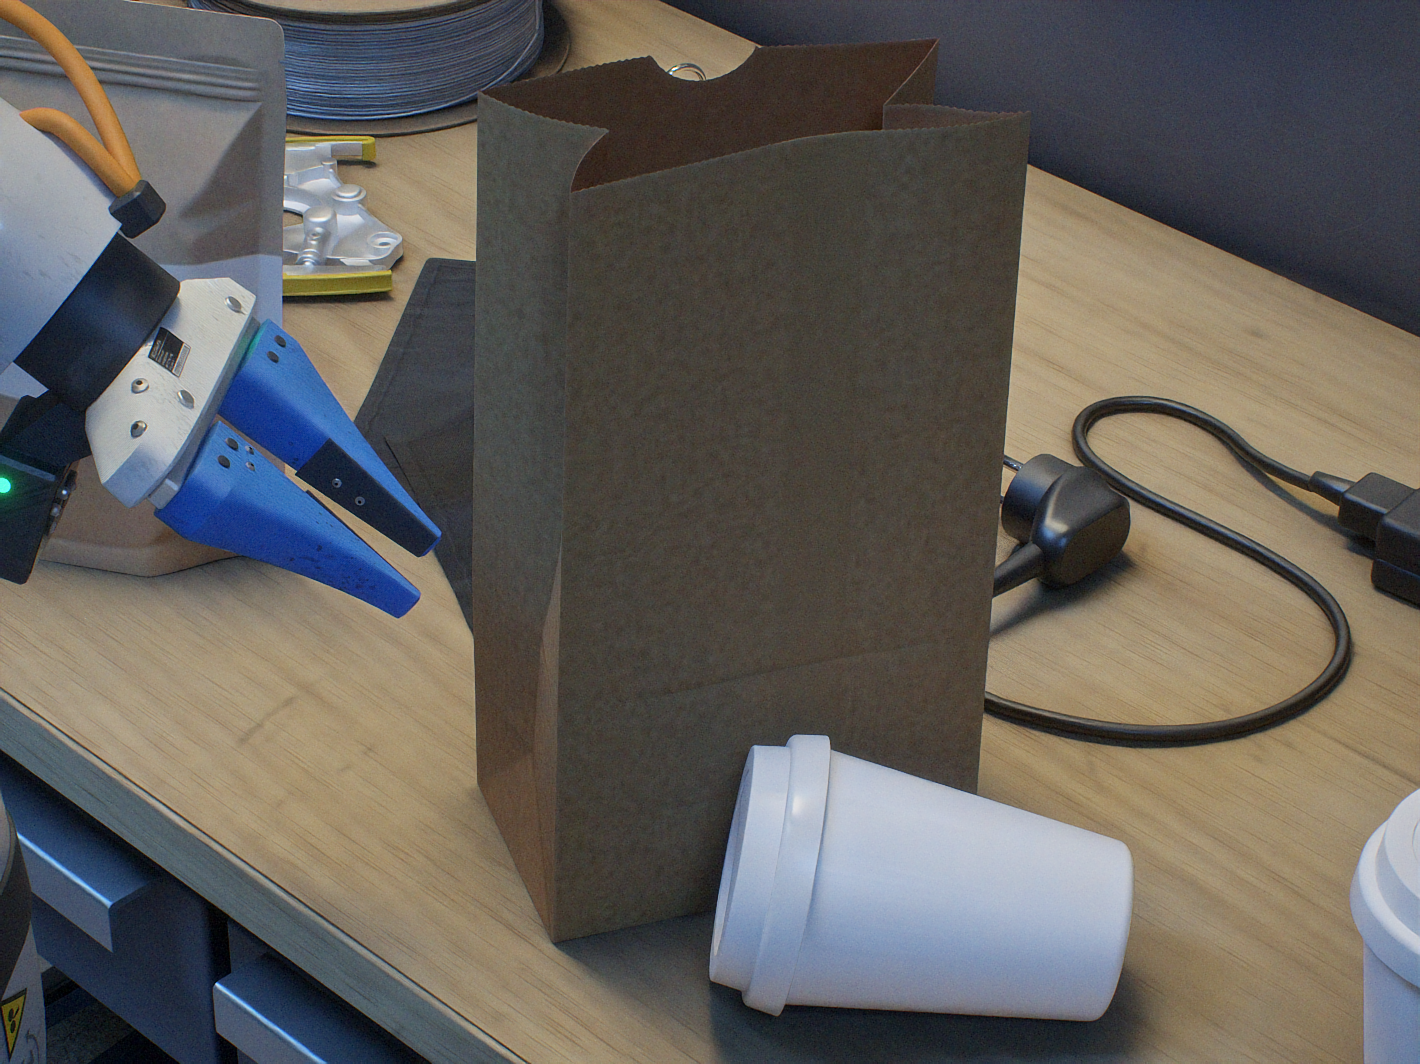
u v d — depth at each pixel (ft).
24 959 3.104
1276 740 4.195
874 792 3.664
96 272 3.427
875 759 3.888
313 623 4.365
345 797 4.077
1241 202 5.170
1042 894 3.647
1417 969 3.306
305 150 5.333
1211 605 4.427
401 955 3.848
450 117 5.483
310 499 3.496
